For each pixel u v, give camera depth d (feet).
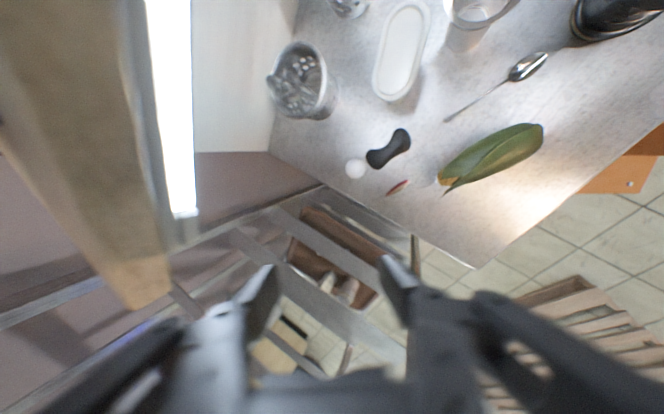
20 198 0.638
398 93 0.779
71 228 0.289
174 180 0.307
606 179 2.542
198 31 0.734
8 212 0.629
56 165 0.167
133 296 0.317
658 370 2.789
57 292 0.599
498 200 0.972
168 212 0.317
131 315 1.358
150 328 0.182
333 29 1.014
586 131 0.737
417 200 1.168
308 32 1.076
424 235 1.231
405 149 1.080
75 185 0.184
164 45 0.207
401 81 0.760
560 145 0.788
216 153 1.284
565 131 0.765
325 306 1.214
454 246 1.168
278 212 1.821
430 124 0.986
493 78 0.807
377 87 0.795
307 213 2.301
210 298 2.277
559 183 0.835
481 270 3.871
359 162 1.140
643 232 2.579
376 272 1.562
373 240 2.055
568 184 0.822
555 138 0.787
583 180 0.794
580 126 0.739
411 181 1.142
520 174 0.890
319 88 1.170
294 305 7.685
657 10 0.453
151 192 0.258
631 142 0.691
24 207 0.657
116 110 0.182
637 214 2.544
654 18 0.540
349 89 1.100
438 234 1.186
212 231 1.139
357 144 1.206
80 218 0.205
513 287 3.699
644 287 2.782
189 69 0.782
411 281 0.236
